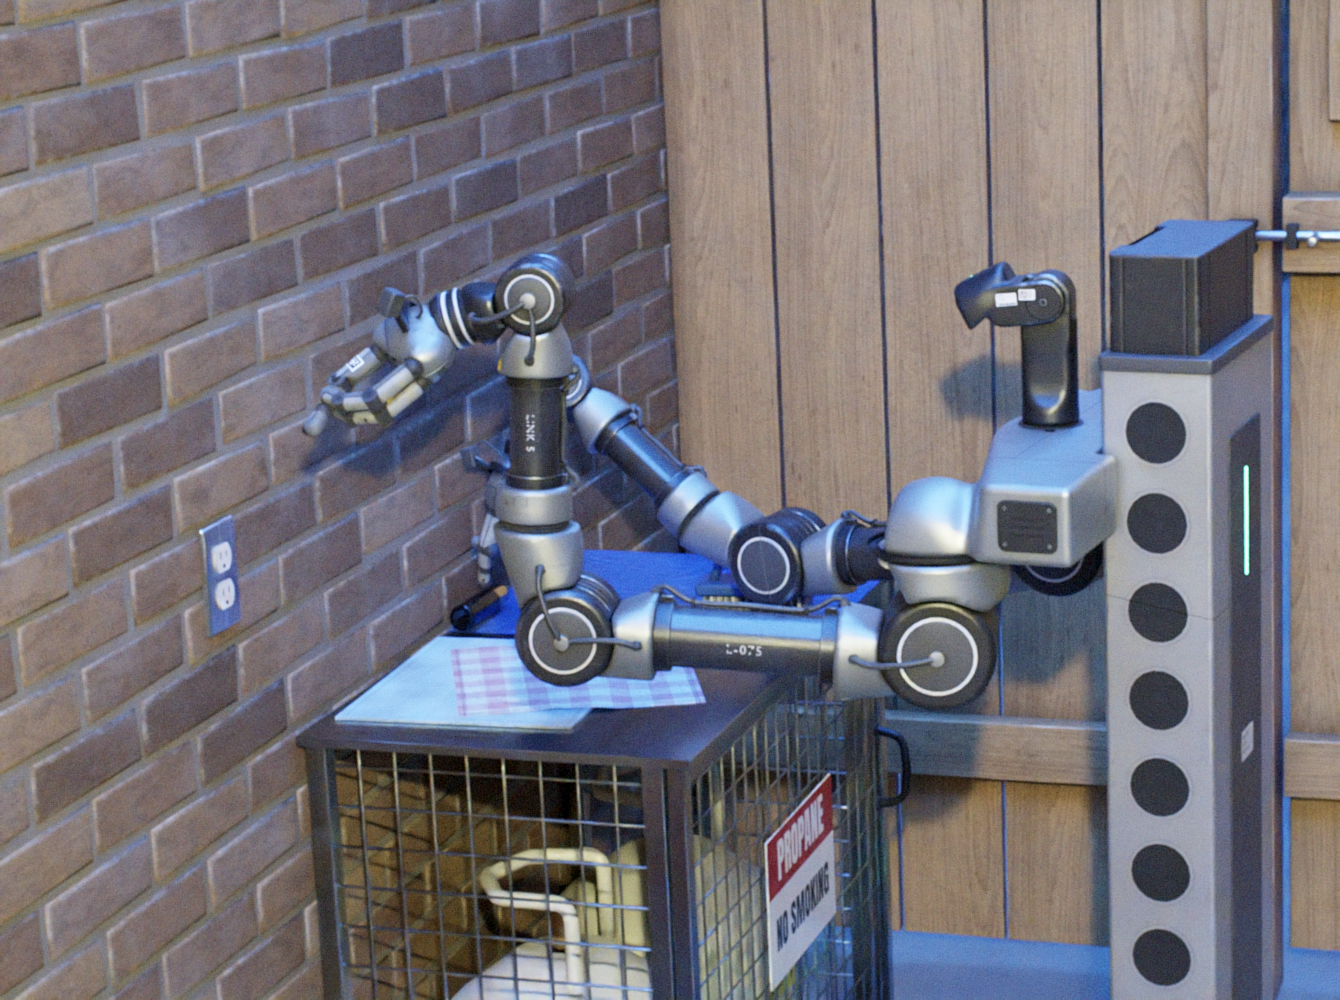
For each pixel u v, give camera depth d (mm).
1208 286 3192
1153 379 3187
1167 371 3178
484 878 3710
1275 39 4272
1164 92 4374
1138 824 3305
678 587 4063
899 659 3180
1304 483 4445
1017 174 4459
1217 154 4301
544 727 3506
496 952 4106
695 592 3918
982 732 4628
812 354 4609
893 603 3240
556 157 4210
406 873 3821
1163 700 3263
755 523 3768
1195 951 3315
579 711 3551
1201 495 3197
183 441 3255
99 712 3109
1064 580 3581
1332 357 4392
